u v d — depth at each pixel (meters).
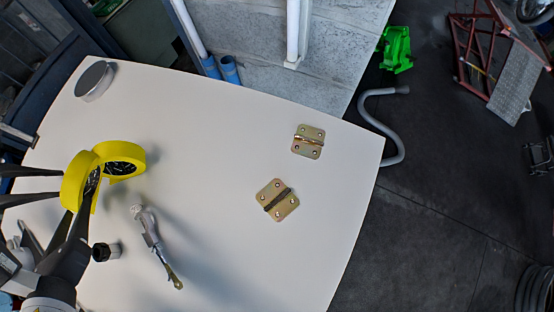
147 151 0.402
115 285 0.318
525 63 0.749
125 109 0.443
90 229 0.355
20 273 0.092
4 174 0.162
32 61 1.270
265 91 0.718
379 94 1.368
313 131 0.392
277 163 0.379
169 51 1.431
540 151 1.078
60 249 0.148
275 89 0.679
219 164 0.384
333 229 0.339
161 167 0.389
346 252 0.326
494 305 0.855
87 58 0.549
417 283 0.995
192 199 0.366
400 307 0.962
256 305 0.307
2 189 0.897
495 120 1.295
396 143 1.237
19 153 1.375
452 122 1.300
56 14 0.568
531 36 0.750
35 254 0.310
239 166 0.381
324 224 0.343
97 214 0.365
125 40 0.998
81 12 0.590
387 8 0.267
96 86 0.441
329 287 0.310
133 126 0.425
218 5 0.403
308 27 0.374
